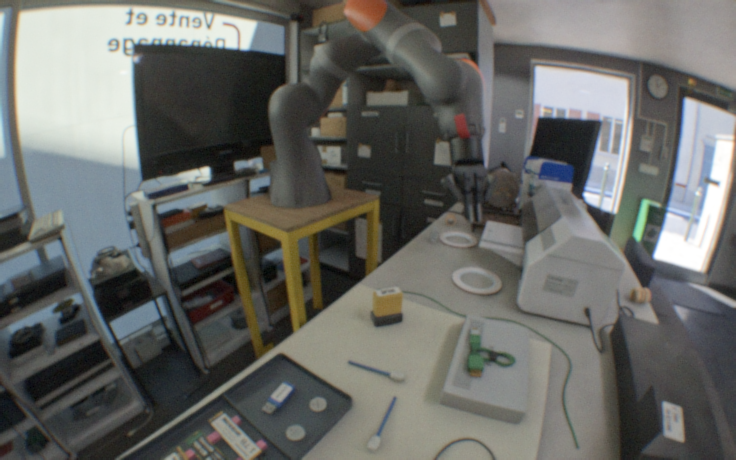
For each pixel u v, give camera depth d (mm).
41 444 536
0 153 559
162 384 1194
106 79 948
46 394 604
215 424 245
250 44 1609
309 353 375
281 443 243
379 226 1929
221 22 1375
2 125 535
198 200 1622
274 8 1567
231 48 1213
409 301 494
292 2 1654
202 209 1298
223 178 1252
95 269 911
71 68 769
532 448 222
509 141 2820
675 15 739
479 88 523
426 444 246
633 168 2111
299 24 1792
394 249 1921
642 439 164
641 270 1003
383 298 412
